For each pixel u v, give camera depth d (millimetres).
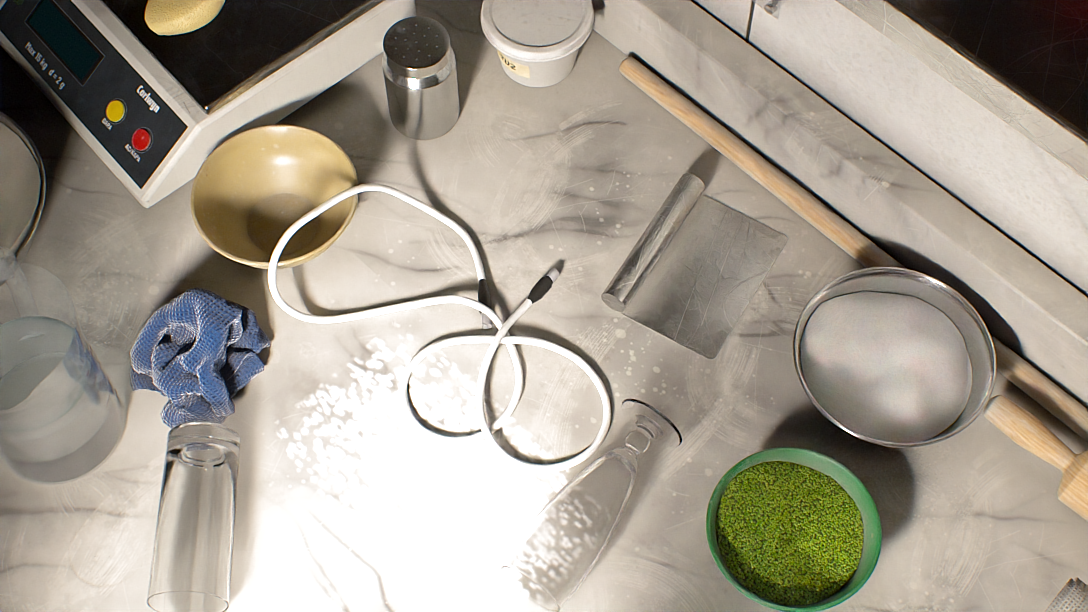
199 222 1417
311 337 1420
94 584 1309
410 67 1429
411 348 1415
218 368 1369
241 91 1432
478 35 1586
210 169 1452
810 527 1298
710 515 1285
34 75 1523
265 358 1410
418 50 1439
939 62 843
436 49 1439
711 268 1453
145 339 1379
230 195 1473
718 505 1300
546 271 1453
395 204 1489
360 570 1314
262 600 1302
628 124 1533
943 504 1342
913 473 1356
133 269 1455
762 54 1462
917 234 1395
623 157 1514
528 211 1485
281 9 1468
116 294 1442
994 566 1315
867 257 1438
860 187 1413
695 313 1430
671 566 1316
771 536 1290
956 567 1315
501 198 1492
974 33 830
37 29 1525
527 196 1493
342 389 1395
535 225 1477
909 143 1391
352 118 1537
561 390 1394
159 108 1455
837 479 1313
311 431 1375
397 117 1503
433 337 1420
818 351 1361
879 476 1355
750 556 1282
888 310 1390
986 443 1369
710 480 1353
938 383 1361
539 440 1371
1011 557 1319
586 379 1400
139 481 1353
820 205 1463
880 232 1437
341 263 1457
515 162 1512
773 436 1373
